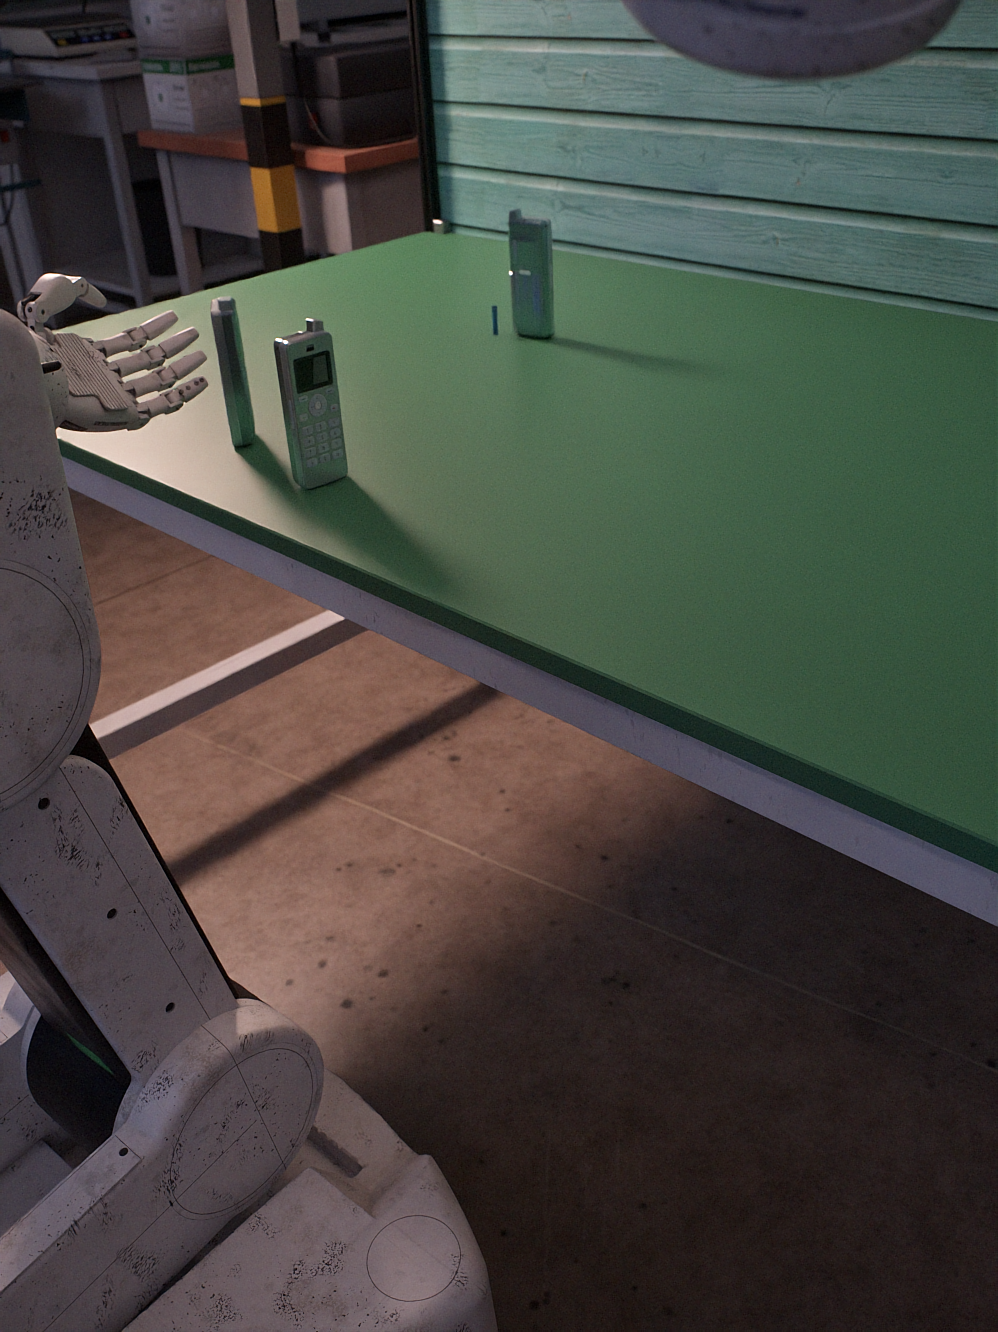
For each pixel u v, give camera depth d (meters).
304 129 2.417
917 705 0.745
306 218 2.494
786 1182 1.338
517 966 1.632
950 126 1.331
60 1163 0.950
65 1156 1.051
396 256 1.797
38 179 3.917
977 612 0.835
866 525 0.958
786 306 1.473
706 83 1.511
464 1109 1.442
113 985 0.798
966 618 0.829
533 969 1.626
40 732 0.659
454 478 1.082
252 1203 0.922
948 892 0.682
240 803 1.968
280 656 1.934
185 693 1.833
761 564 0.912
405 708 2.177
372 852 1.847
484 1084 1.471
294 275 1.734
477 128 1.794
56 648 0.651
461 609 0.878
